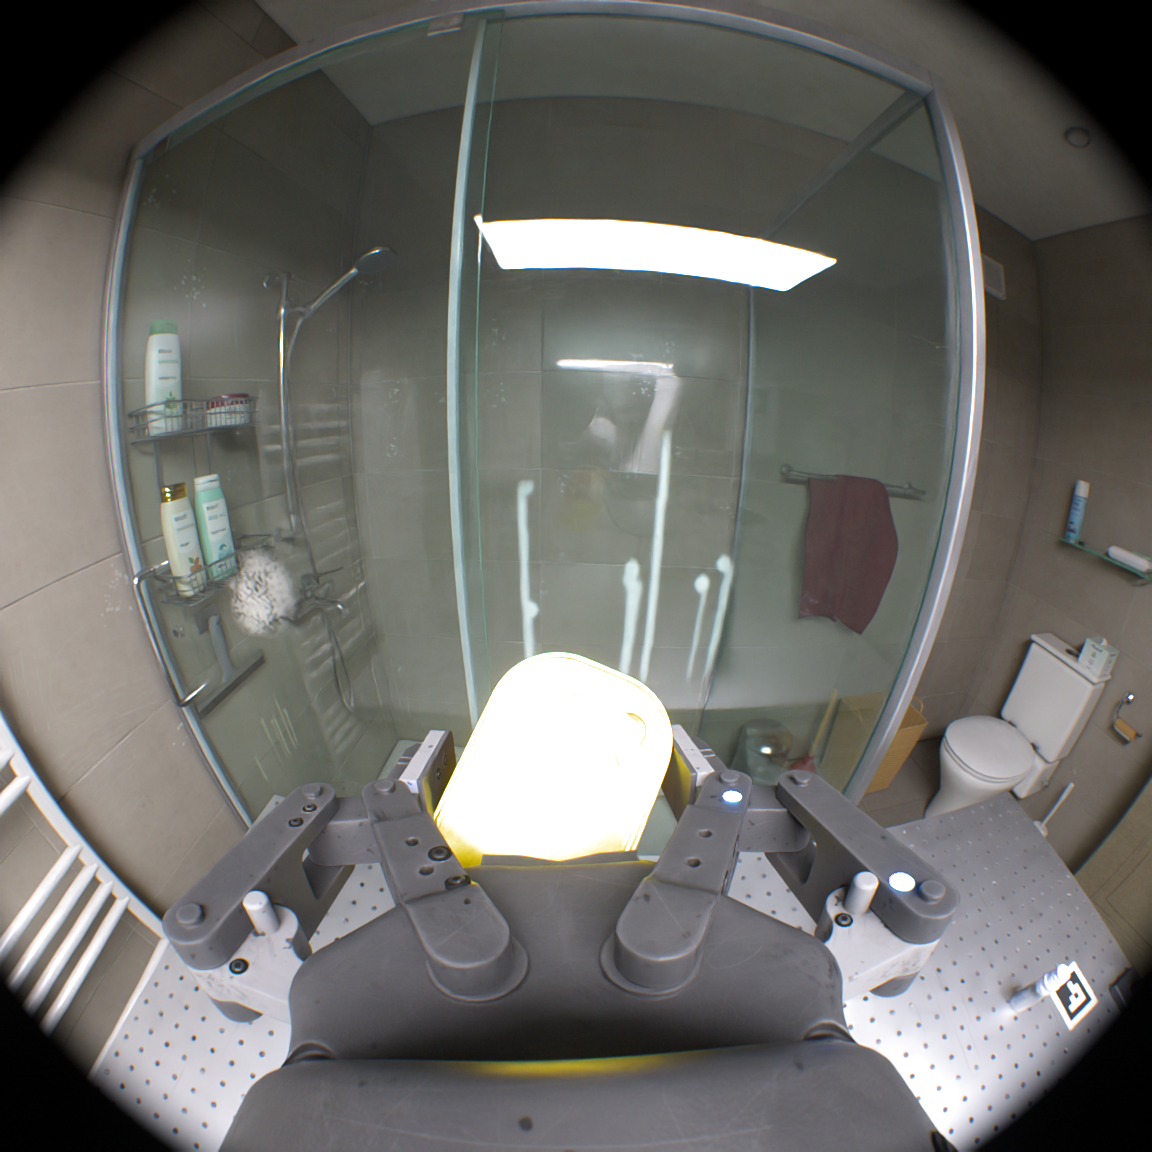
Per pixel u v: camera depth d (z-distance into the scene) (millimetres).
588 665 132
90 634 386
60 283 206
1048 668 927
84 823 298
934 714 1566
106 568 423
